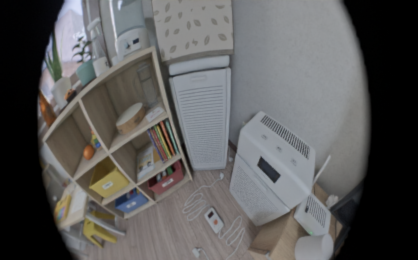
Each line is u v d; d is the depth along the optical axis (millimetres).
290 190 193
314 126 240
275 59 341
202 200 663
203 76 420
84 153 222
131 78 474
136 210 543
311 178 149
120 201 500
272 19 264
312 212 133
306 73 224
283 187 220
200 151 704
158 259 347
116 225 373
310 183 142
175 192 729
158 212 601
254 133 331
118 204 460
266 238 244
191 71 436
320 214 107
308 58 195
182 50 362
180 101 502
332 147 155
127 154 487
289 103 346
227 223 521
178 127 925
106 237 276
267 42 341
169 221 557
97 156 272
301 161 199
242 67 547
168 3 253
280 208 240
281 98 381
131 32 248
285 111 379
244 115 680
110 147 312
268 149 269
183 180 747
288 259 97
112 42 336
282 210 231
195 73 426
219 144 659
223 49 353
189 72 465
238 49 517
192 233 498
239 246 394
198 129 597
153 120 415
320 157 218
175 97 492
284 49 280
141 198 544
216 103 501
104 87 353
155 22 290
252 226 463
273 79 391
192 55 372
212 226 501
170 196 704
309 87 229
